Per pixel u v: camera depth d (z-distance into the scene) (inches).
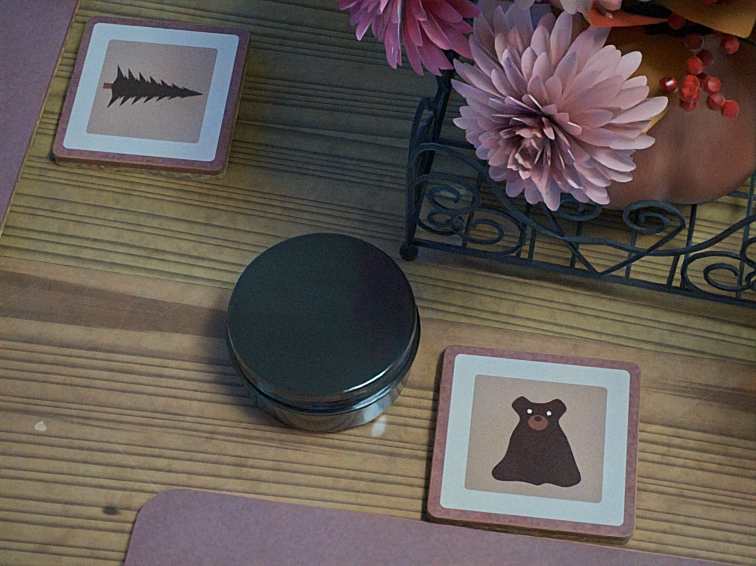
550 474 26.56
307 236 27.53
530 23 22.39
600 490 26.42
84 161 29.86
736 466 27.01
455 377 27.47
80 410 27.57
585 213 29.55
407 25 23.44
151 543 26.12
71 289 28.77
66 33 31.47
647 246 29.19
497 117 22.29
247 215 29.55
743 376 27.86
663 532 26.42
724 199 29.70
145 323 28.42
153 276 28.90
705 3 22.69
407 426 27.40
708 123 25.67
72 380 27.86
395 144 30.34
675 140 25.96
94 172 30.04
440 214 29.55
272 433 27.34
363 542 26.12
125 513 26.61
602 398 27.26
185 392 27.73
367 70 31.23
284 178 29.96
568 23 22.05
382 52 31.45
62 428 27.40
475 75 22.88
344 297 26.92
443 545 26.09
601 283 28.80
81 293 28.73
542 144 22.30
